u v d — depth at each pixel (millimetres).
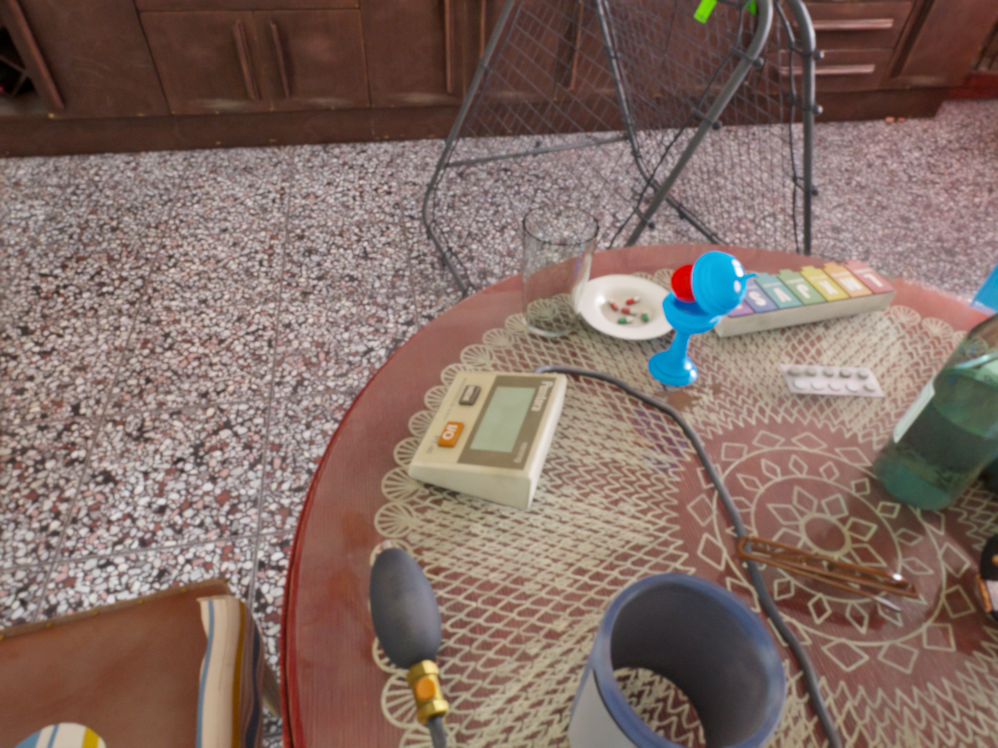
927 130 2957
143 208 2234
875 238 2277
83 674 706
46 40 2168
